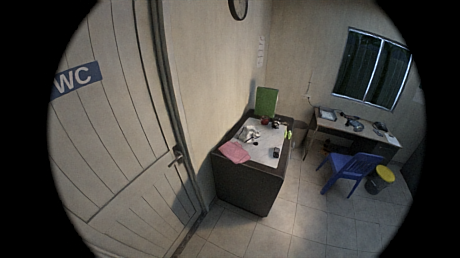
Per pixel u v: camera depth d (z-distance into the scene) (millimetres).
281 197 1545
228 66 1001
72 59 236
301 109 2276
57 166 246
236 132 1341
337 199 1462
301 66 1918
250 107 1863
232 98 1230
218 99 1000
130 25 366
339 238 1057
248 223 1285
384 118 1657
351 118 1835
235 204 1392
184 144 799
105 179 424
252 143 1197
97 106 358
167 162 747
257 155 1068
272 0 1558
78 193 316
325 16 1400
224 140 1226
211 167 1189
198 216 1314
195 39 612
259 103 1585
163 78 568
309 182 1719
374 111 1701
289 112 2404
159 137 666
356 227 1115
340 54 1577
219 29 758
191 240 1109
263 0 1261
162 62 520
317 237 1110
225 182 1216
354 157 1106
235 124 1449
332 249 977
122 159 491
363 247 905
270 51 1996
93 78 319
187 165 909
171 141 742
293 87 2144
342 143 2226
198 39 631
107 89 376
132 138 521
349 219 1215
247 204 1277
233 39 949
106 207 422
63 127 260
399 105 1436
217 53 822
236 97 1311
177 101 634
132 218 568
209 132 1004
